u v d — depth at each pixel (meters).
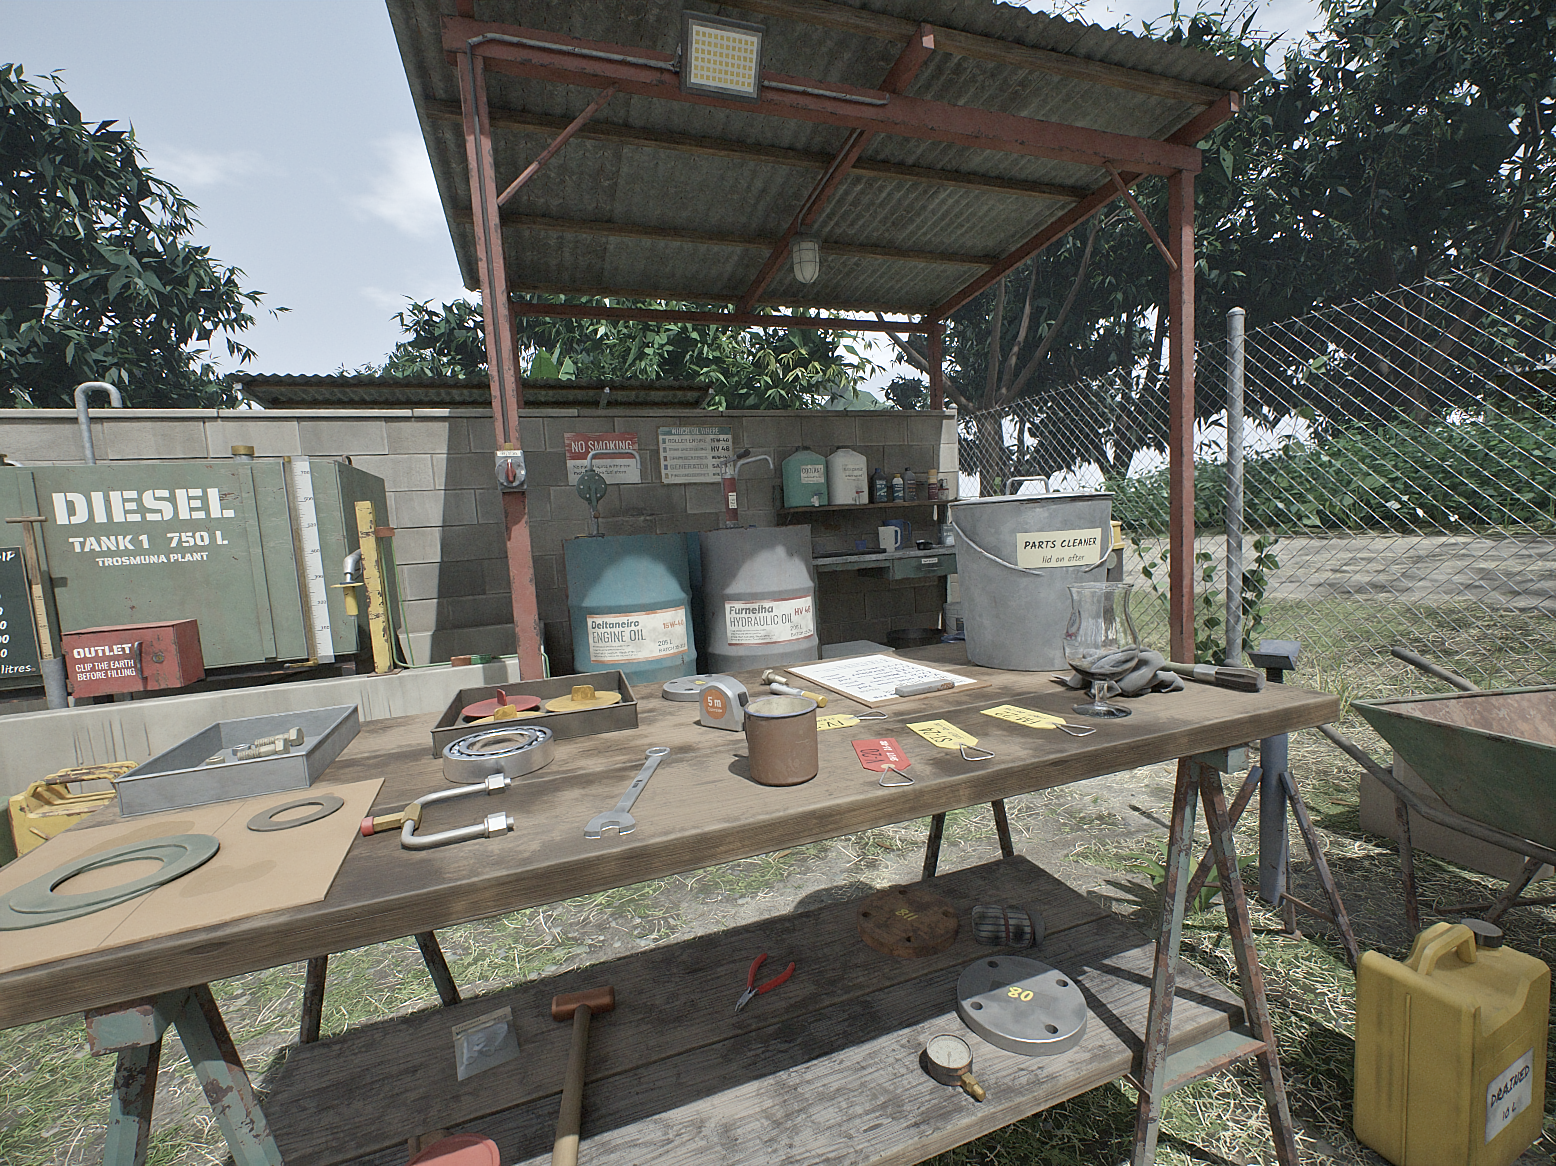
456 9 2.043
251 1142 0.563
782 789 0.714
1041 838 2.211
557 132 2.556
